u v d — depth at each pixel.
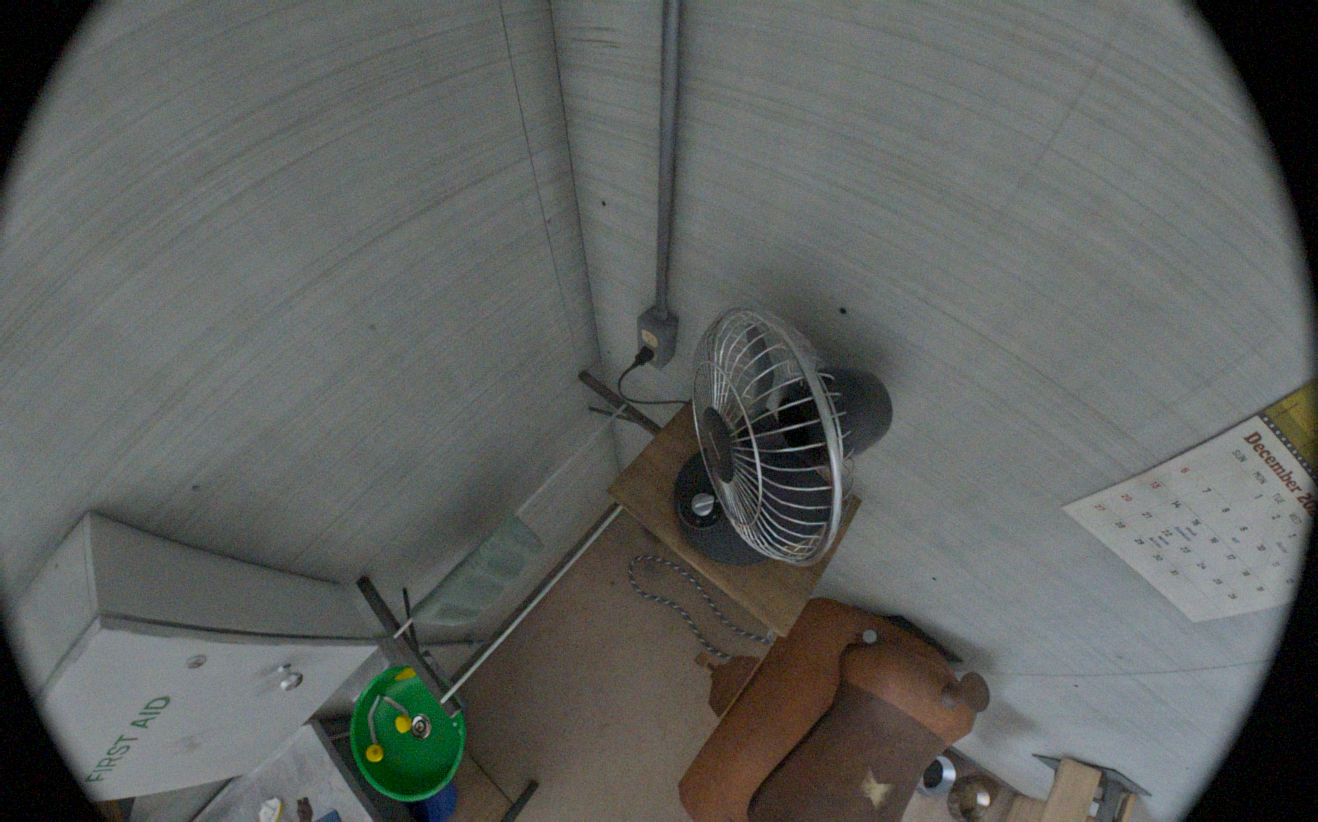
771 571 0.550
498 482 0.892
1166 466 0.226
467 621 0.790
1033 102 0.176
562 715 1.431
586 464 1.280
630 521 1.891
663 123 0.361
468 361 0.606
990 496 0.411
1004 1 0.148
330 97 0.264
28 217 0.118
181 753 0.279
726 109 0.334
